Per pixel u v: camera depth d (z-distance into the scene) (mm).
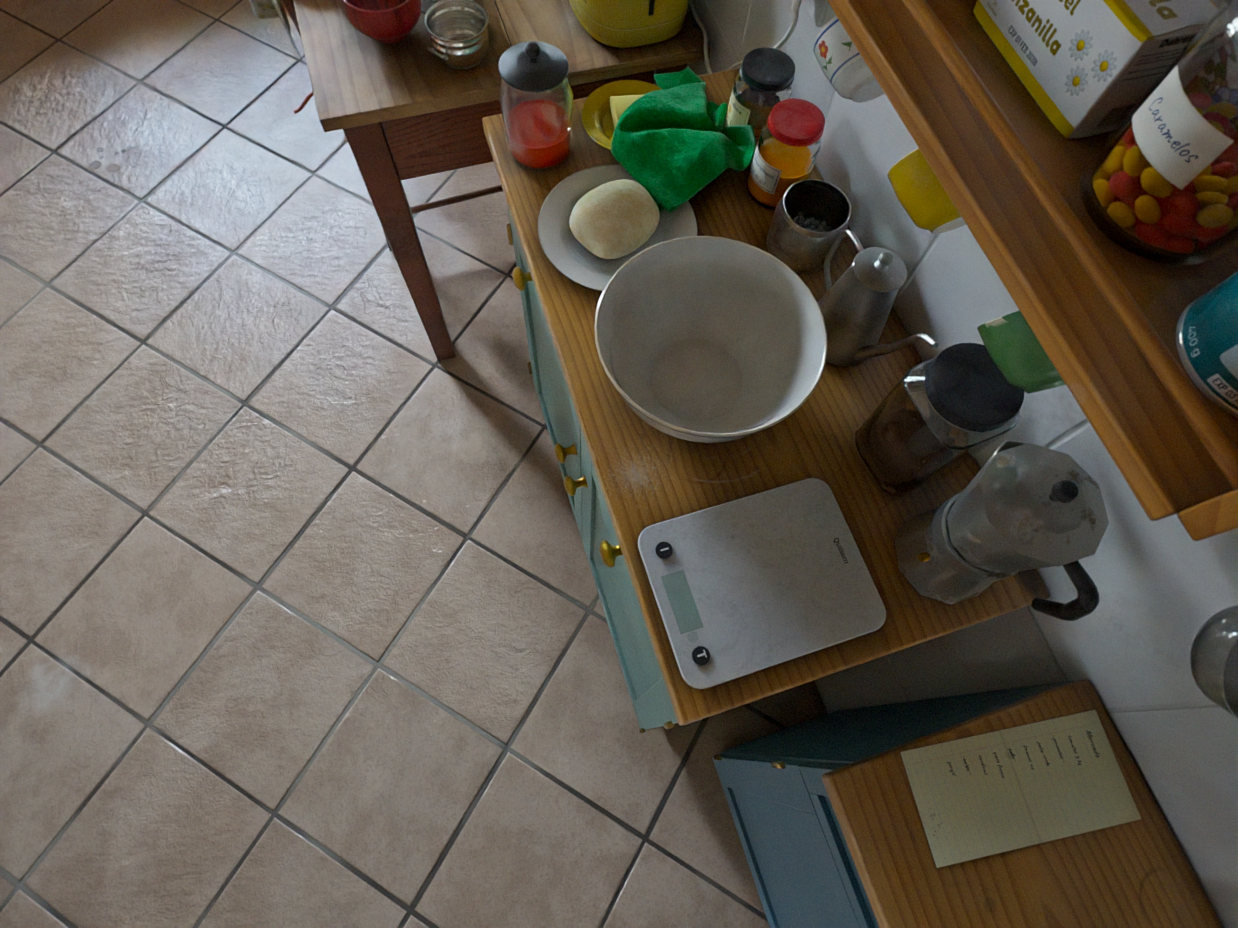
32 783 1380
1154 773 667
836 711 1410
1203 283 407
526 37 1129
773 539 724
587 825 1396
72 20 2180
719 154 870
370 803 1393
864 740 828
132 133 2019
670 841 1392
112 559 1553
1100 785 673
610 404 795
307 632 1513
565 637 1533
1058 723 693
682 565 709
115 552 1560
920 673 1056
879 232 856
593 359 816
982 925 625
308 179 1986
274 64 2147
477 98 1092
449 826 1384
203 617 1515
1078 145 444
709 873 1374
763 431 791
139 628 1500
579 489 1250
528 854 1372
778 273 755
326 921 1315
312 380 1744
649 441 780
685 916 1344
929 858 643
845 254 891
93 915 1302
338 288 1850
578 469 1166
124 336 1767
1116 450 373
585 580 1583
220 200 1942
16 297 1796
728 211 909
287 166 1998
